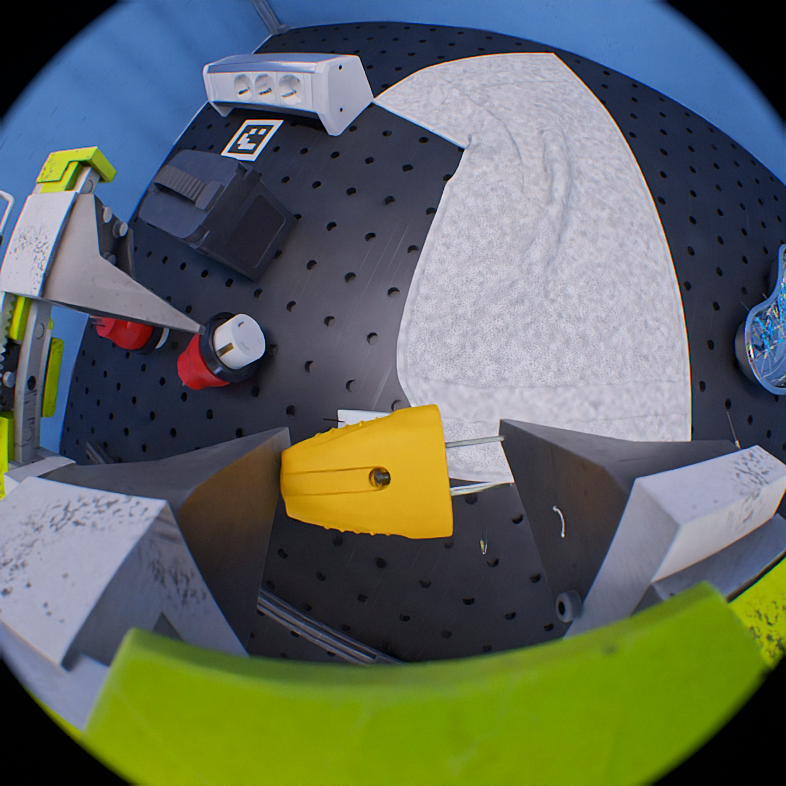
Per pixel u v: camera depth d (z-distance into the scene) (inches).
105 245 3.58
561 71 12.64
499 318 11.98
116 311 3.24
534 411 12.25
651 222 11.53
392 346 13.60
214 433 14.97
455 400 12.84
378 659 11.77
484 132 11.75
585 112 12.31
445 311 13.13
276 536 14.04
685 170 11.20
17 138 6.46
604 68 12.22
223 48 15.28
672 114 11.26
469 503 12.75
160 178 9.37
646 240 11.58
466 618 12.24
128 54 9.38
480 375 12.61
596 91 12.34
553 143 11.51
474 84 13.55
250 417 14.62
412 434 3.30
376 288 13.89
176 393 15.61
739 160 10.13
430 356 13.12
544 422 12.14
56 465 3.57
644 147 11.75
